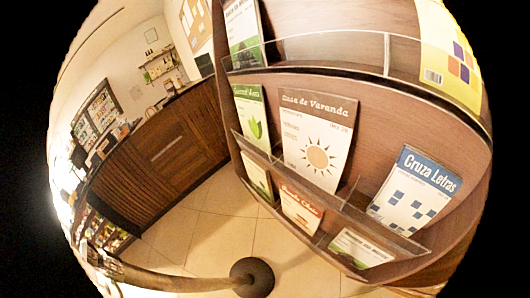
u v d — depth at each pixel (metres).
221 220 0.997
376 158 0.233
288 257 0.686
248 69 0.404
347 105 0.213
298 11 0.222
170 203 1.153
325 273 0.540
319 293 0.448
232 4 0.299
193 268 0.680
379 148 0.216
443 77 0.067
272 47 0.366
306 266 0.611
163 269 0.638
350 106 0.209
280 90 0.329
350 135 0.235
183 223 1.021
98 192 0.491
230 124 0.641
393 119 0.163
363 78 0.173
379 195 0.230
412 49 0.106
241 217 0.988
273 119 0.470
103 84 1.023
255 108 0.463
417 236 0.156
